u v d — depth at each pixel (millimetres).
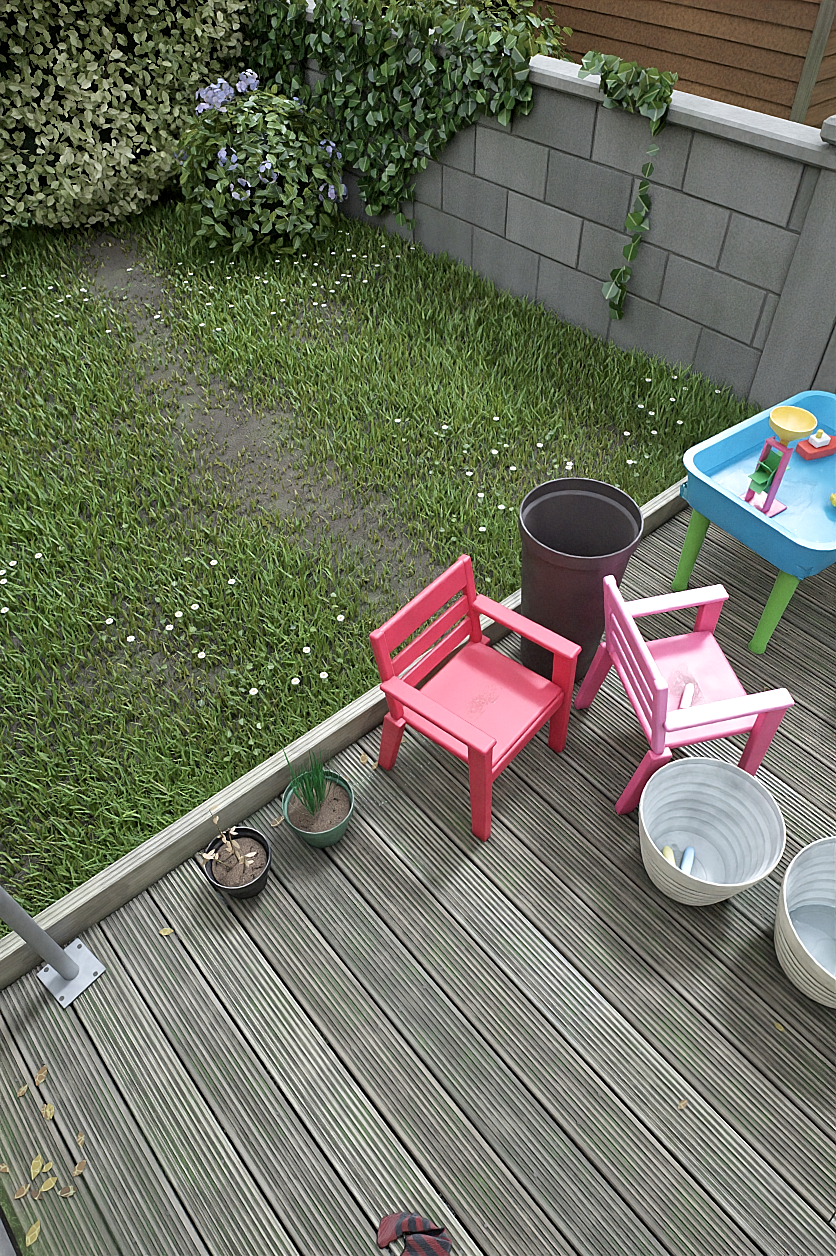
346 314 3750
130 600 2522
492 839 1956
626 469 2953
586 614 2014
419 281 3925
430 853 1933
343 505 2856
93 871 1873
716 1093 1575
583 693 2158
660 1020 1672
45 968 1744
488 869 1904
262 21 4192
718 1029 1658
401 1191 1475
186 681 2326
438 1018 1678
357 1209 1454
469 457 3035
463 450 3041
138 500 2844
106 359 3515
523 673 1965
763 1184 1471
